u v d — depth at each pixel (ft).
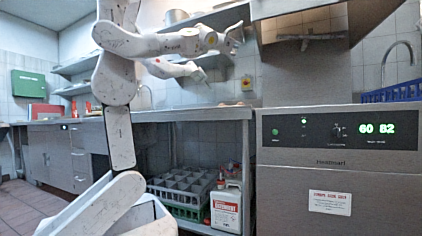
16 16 7.050
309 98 3.728
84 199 2.042
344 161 1.967
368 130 1.847
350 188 1.951
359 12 2.839
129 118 2.088
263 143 2.366
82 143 4.296
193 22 4.137
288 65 3.875
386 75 3.271
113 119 1.965
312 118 2.093
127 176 1.956
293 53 3.814
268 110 2.323
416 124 1.662
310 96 3.717
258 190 2.431
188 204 3.098
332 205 2.038
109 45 1.547
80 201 2.013
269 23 4.194
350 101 3.398
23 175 7.296
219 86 4.856
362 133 1.873
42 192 5.580
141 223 2.657
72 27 8.046
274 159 2.319
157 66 2.945
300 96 3.805
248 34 4.433
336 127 1.959
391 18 3.175
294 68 3.825
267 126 2.333
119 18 1.603
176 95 5.493
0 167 6.229
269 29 4.203
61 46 8.578
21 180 6.800
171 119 2.834
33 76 7.388
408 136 1.695
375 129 1.818
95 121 3.753
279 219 2.321
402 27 3.111
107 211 1.807
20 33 7.205
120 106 2.016
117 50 1.582
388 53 2.983
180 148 5.526
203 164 5.198
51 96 8.427
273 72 4.025
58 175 5.013
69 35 8.191
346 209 1.974
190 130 5.332
